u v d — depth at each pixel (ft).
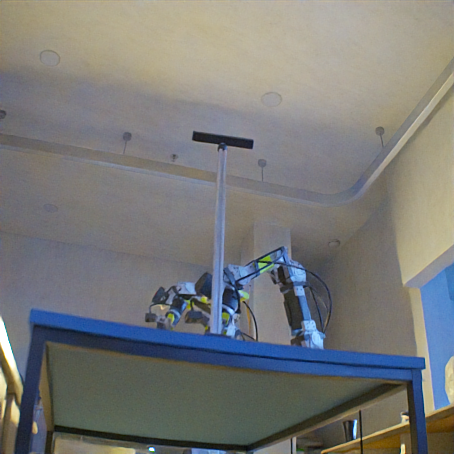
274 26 9.427
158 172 11.718
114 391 4.814
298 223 15.137
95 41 9.764
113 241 16.276
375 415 12.390
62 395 5.135
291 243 16.100
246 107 11.279
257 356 3.735
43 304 15.187
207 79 10.616
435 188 10.266
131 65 10.305
